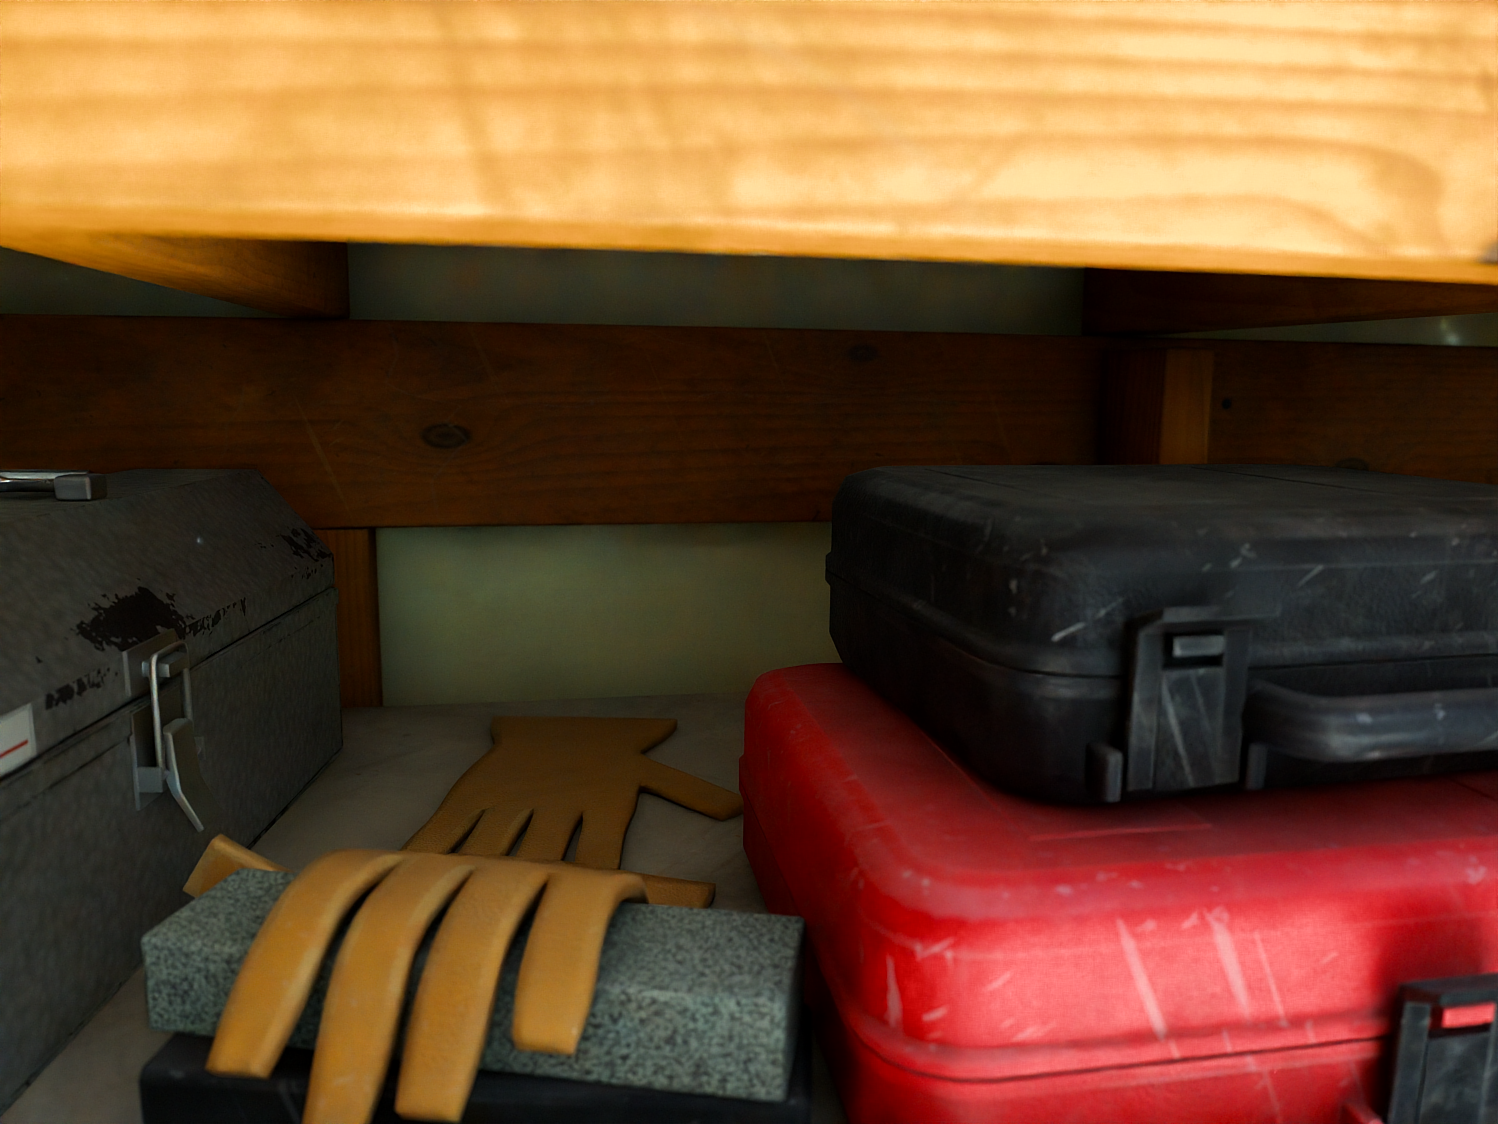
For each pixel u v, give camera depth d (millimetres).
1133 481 440
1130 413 797
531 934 320
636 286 801
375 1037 306
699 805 585
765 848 437
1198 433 763
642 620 842
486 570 813
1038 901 288
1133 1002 291
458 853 496
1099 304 837
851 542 467
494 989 310
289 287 569
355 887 338
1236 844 316
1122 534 321
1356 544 339
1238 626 316
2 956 337
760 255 815
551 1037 290
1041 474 461
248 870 380
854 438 807
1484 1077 304
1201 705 320
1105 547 320
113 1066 363
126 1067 363
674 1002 310
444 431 750
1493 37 224
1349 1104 308
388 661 809
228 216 191
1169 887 296
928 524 388
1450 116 225
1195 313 716
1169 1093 298
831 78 199
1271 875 302
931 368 810
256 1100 319
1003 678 332
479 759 643
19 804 345
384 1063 305
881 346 800
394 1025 309
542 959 312
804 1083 321
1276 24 214
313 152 185
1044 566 322
